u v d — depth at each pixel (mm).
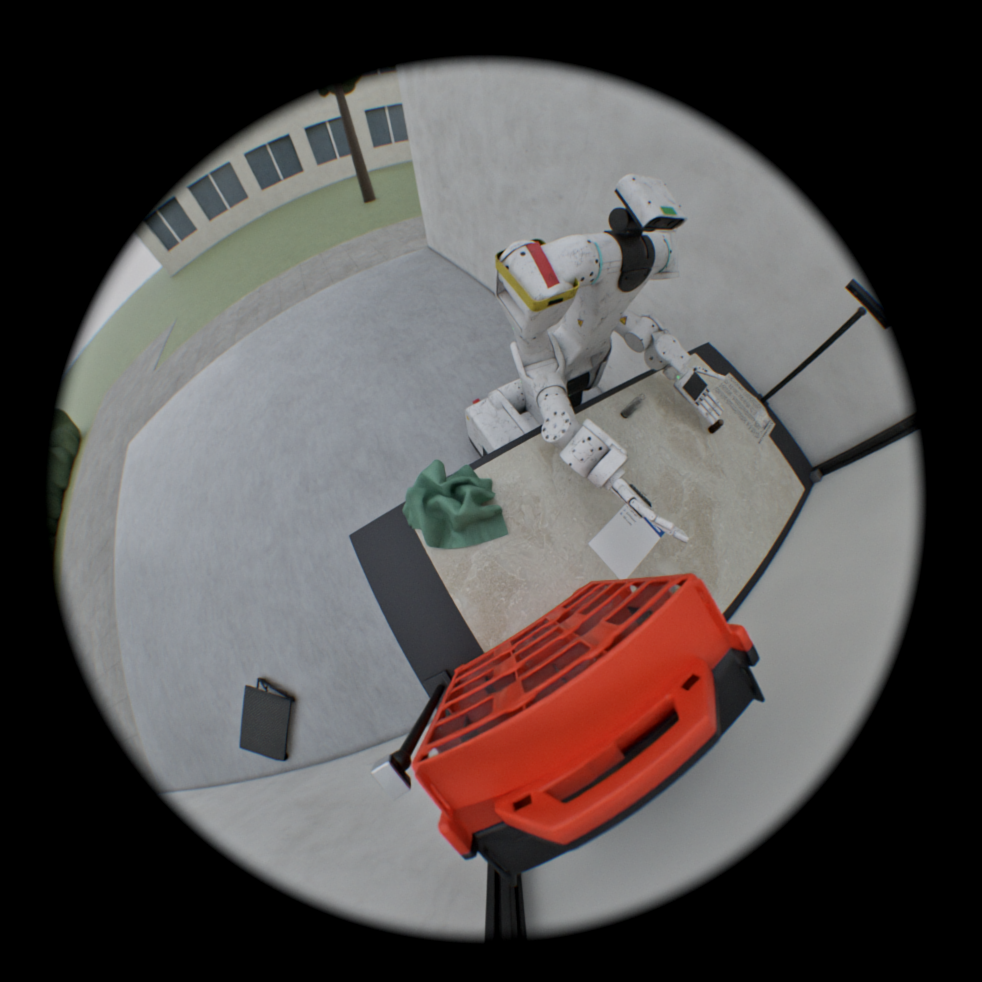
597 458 481
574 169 760
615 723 187
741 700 176
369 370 1853
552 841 112
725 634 200
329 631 1259
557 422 541
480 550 584
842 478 457
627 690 196
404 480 1534
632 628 285
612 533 583
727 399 712
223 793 714
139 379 2585
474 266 2114
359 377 1835
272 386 1897
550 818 121
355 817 477
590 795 127
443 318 2025
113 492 1753
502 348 1864
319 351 1993
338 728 1075
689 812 171
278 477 1584
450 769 179
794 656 257
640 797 114
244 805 585
